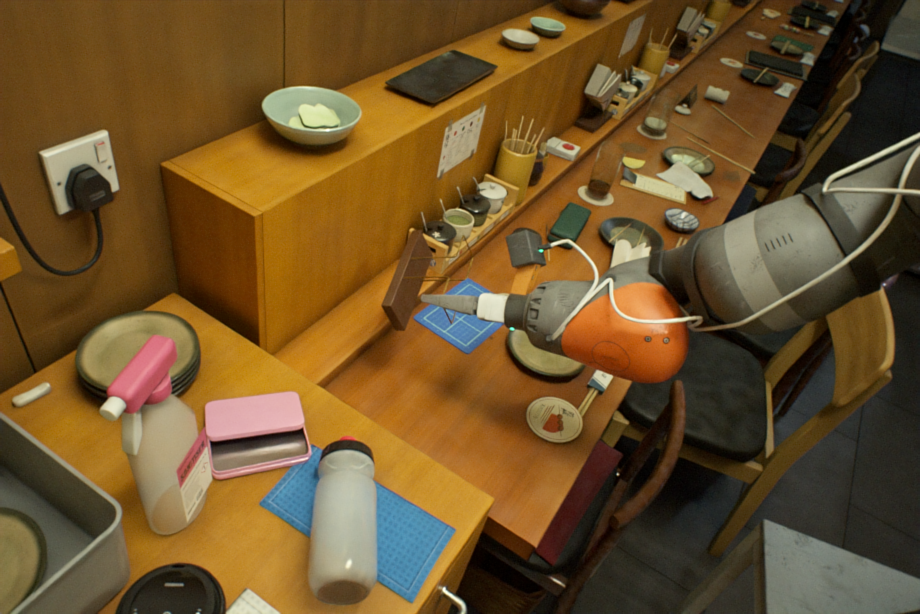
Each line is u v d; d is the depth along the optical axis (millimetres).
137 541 713
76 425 811
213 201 877
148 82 825
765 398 1617
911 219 550
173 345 600
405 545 754
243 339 964
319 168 955
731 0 3310
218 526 740
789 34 3186
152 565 695
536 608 1575
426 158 1188
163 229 970
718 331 1903
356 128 1067
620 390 1153
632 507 1028
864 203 629
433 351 1158
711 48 2809
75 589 590
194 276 1011
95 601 633
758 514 1881
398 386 1084
